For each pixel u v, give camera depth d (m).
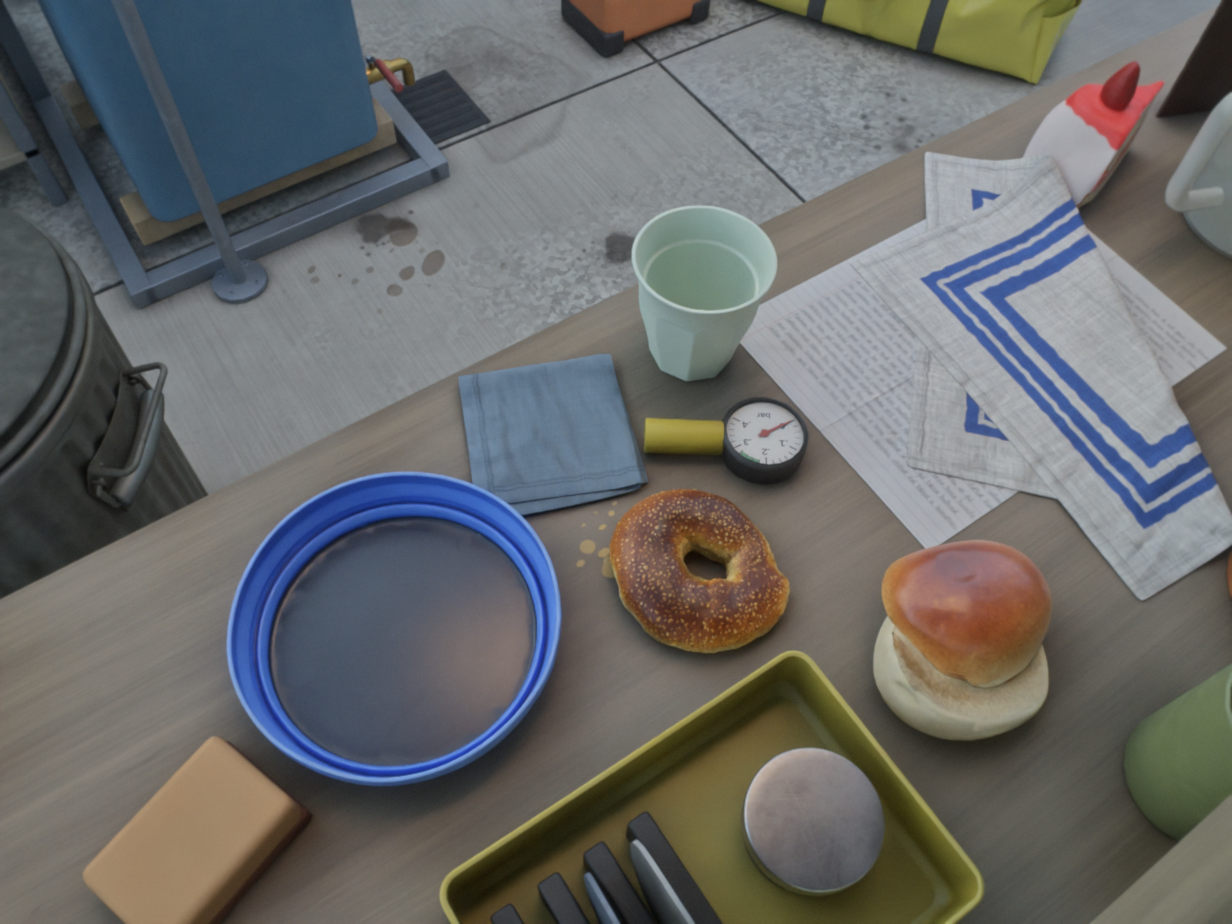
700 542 0.582
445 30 2.216
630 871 0.500
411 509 0.596
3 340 0.927
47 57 2.135
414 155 1.968
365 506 0.595
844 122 2.097
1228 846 0.078
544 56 2.178
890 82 2.173
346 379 1.707
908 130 2.092
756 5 2.303
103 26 1.425
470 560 0.587
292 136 1.760
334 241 1.873
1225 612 0.589
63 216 1.888
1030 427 0.651
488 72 2.144
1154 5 2.374
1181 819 0.499
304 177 1.892
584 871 0.499
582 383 0.653
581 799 0.491
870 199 0.761
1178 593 0.595
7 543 0.961
